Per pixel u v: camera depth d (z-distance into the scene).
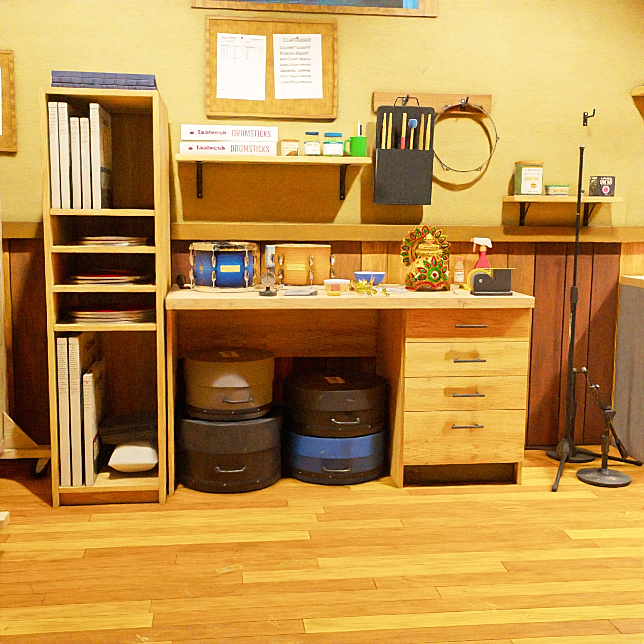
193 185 3.860
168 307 3.294
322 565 2.794
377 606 2.512
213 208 3.885
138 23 3.738
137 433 3.495
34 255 3.815
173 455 3.481
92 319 3.245
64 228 3.463
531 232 4.035
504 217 4.060
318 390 3.536
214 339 3.925
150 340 3.871
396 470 3.617
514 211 4.062
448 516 3.254
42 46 3.703
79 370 3.269
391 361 3.705
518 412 3.573
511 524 3.180
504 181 4.036
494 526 3.158
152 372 3.892
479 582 2.683
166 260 3.544
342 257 3.986
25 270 3.819
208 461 3.467
